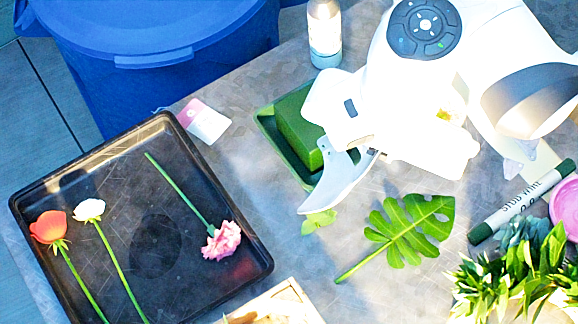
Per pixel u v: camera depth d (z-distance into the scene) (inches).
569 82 36.11
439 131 41.80
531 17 37.37
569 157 61.80
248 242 59.80
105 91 86.88
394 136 40.33
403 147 43.57
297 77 66.29
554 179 60.09
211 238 58.28
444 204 60.64
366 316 57.42
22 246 61.23
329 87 42.84
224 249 59.04
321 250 59.76
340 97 40.28
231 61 83.32
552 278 54.78
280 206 61.47
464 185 61.33
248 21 81.04
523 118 36.36
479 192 61.00
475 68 37.24
